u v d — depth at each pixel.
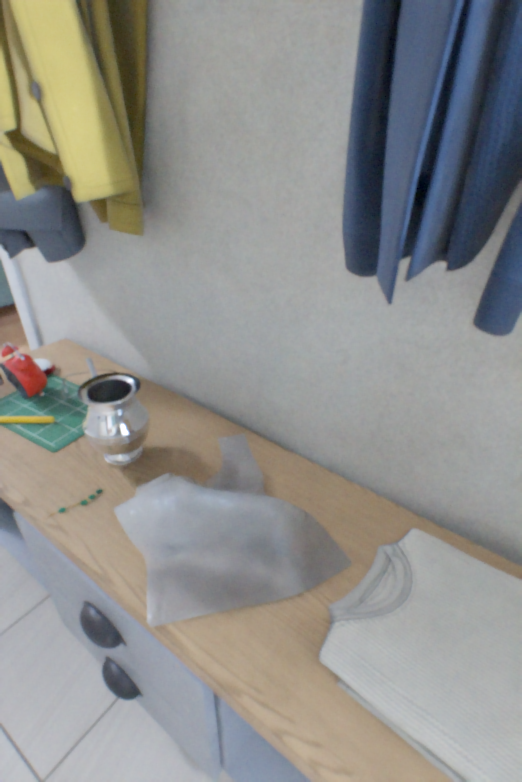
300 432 0.786
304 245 0.609
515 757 0.387
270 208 0.614
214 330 0.801
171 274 0.803
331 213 0.564
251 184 0.615
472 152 0.350
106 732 0.784
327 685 0.475
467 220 0.365
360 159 0.407
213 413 0.889
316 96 0.510
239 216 0.653
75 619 0.781
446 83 0.302
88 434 0.687
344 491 0.721
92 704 0.820
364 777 0.411
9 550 1.014
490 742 0.396
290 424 0.793
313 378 0.710
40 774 0.731
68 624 0.852
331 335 0.650
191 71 0.592
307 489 0.721
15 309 2.331
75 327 1.116
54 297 1.111
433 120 0.314
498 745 0.394
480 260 0.484
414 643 0.484
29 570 0.973
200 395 0.921
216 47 0.556
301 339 0.688
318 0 0.465
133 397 0.697
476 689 0.436
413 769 0.417
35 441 0.788
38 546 0.686
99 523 0.644
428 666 0.461
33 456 0.759
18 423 0.830
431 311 0.543
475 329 0.521
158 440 0.809
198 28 0.559
